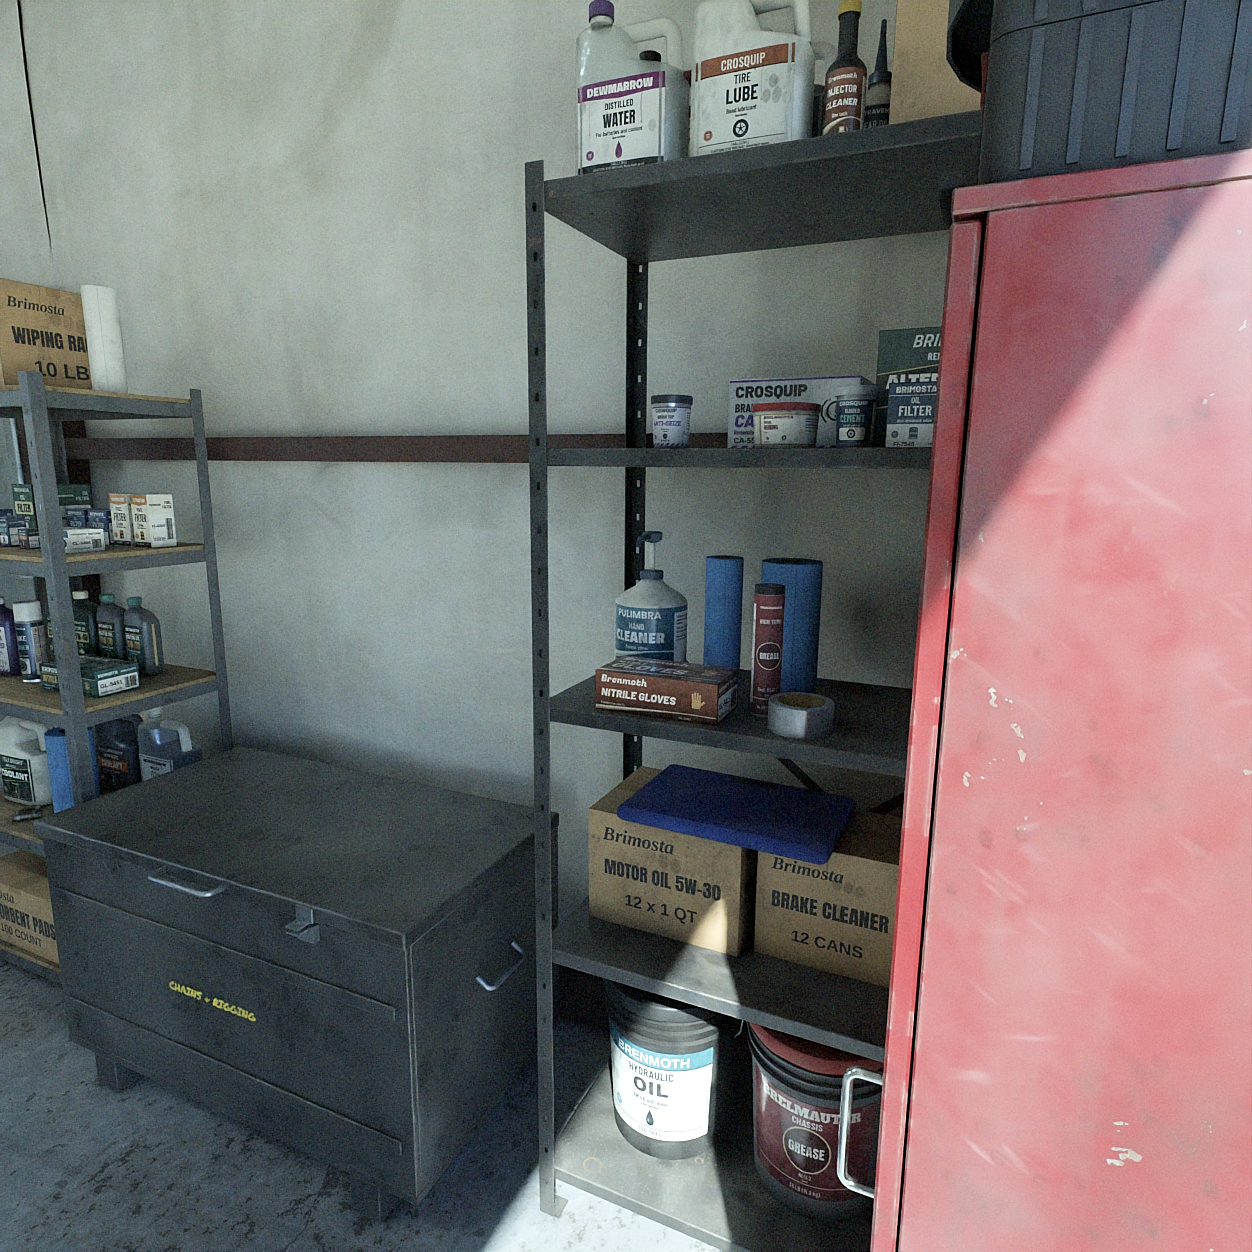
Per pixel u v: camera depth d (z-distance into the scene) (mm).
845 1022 1364
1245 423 533
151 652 2400
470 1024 1718
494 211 2029
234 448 2314
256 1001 1704
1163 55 535
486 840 1841
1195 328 536
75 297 2208
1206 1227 628
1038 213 562
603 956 1540
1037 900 639
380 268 2211
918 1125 714
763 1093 1567
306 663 2584
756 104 1203
